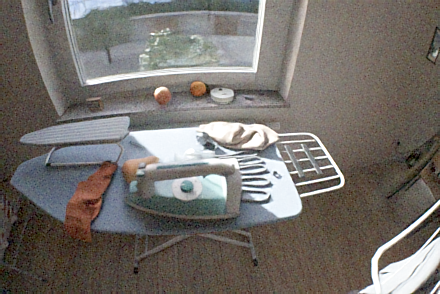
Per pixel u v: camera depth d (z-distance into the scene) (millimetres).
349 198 1397
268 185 481
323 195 1435
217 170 336
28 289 564
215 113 915
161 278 922
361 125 1143
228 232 1203
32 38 458
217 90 883
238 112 930
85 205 360
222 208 369
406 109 1099
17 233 853
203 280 939
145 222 383
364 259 958
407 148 1617
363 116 1079
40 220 1023
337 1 556
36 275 679
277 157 560
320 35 676
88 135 450
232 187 342
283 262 1029
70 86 776
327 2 563
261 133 614
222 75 892
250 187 475
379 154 1518
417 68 805
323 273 938
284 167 530
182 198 361
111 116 782
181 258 1040
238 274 977
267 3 657
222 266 1016
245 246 1039
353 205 1338
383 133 1271
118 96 890
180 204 363
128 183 460
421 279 174
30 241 856
